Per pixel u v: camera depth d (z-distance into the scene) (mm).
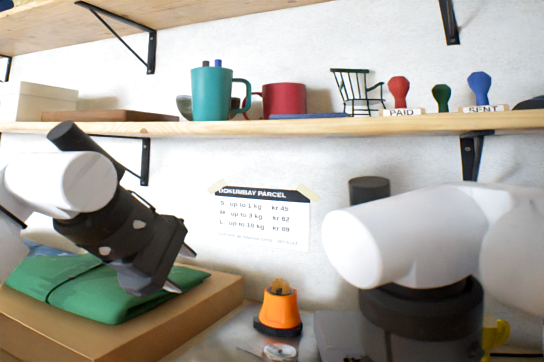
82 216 356
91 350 406
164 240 431
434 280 216
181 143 910
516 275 152
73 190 313
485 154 570
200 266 796
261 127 497
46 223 1097
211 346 464
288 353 424
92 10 867
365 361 251
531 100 471
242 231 766
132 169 970
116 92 1070
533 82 555
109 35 1105
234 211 789
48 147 1174
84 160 330
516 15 591
